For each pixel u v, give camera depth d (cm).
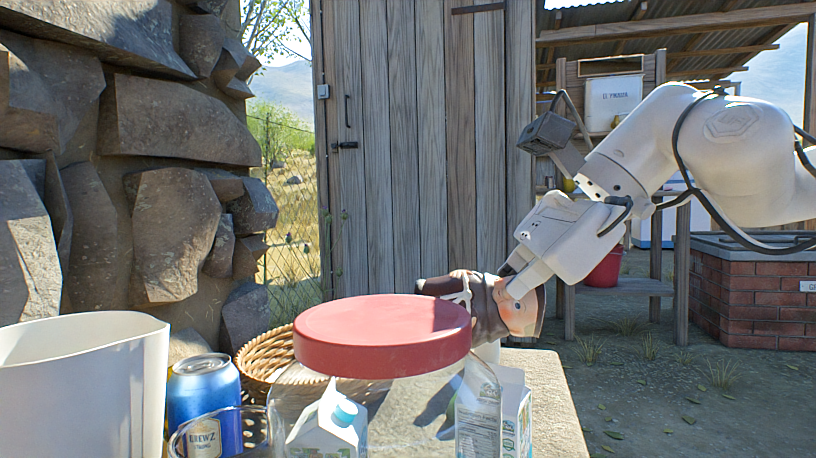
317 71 239.6
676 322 224.5
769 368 194.8
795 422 150.9
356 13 229.6
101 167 54.7
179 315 67.5
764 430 146.6
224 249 72.0
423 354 21.4
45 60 46.4
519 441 39.2
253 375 61.9
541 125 40.1
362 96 233.9
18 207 41.5
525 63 214.6
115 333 36.6
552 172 616.5
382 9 226.3
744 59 497.8
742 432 145.8
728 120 35.6
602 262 239.8
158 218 60.6
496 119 218.0
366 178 236.2
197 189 64.6
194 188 63.9
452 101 222.2
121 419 29.3
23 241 42.2
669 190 225.8
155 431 31.5
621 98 244.6
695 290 256.6
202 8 70.0
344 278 244.1
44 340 34.8
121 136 54.1
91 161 53.4
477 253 226.0
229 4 80.4
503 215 221.3
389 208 234.7
